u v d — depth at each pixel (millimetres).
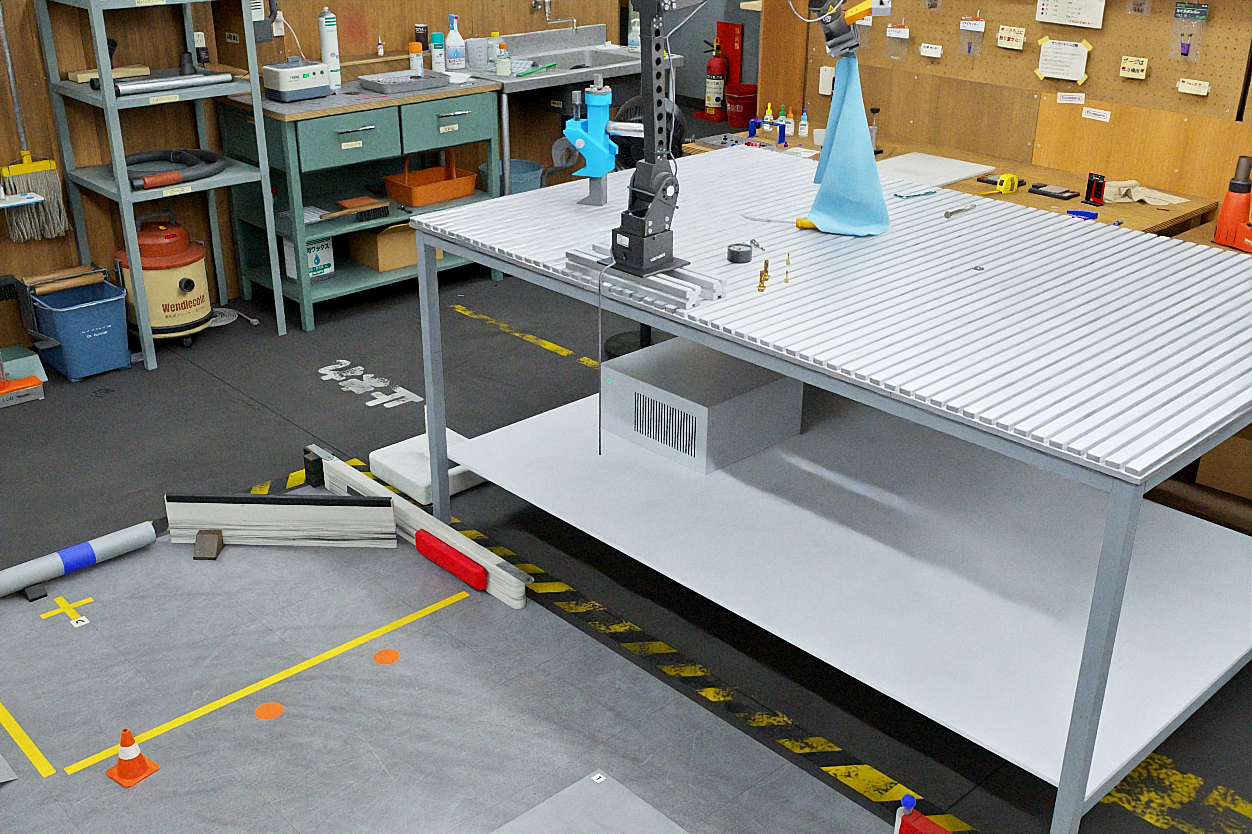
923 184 3739
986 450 3472
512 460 3403
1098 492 3254
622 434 3526
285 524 3405
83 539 3474
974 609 2761
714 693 2867
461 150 5800
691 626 3108
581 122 3200
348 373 4543
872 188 3035
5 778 2587
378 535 3408
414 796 2557
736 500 3205
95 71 4521
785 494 3236
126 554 3404
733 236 3030
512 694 2860
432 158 5706
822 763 2653
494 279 5488
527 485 3273
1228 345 2400
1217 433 2098
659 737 2727
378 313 5110
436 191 5225
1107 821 2502
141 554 3404
